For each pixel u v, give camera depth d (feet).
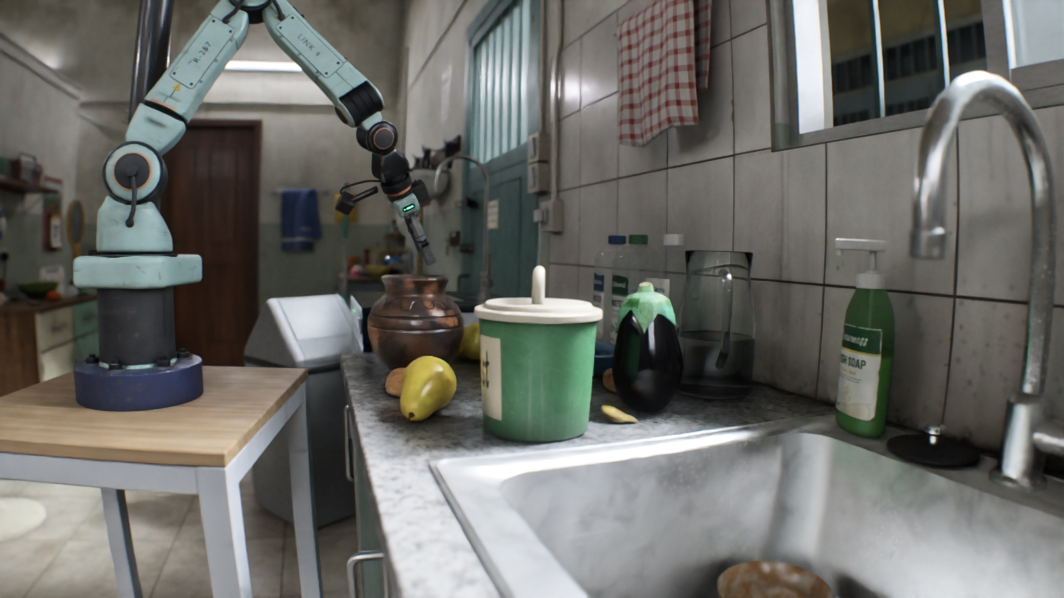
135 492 7.102
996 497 1.298
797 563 1.943
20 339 6.846
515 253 6.574
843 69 11.971
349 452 3.795
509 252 6.775
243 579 1.761
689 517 1.852
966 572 1.341
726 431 2.026
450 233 9.434
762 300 2.820
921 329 1.944
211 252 15.050
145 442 1.709
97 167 13.616
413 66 13.744
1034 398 1.310
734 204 3.017
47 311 7.207
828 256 2.400
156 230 2.168
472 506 1.409
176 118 2.208
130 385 2.023
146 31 2.382
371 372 3.005
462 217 8.801
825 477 1.908
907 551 1.544
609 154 4.358
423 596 1.013
